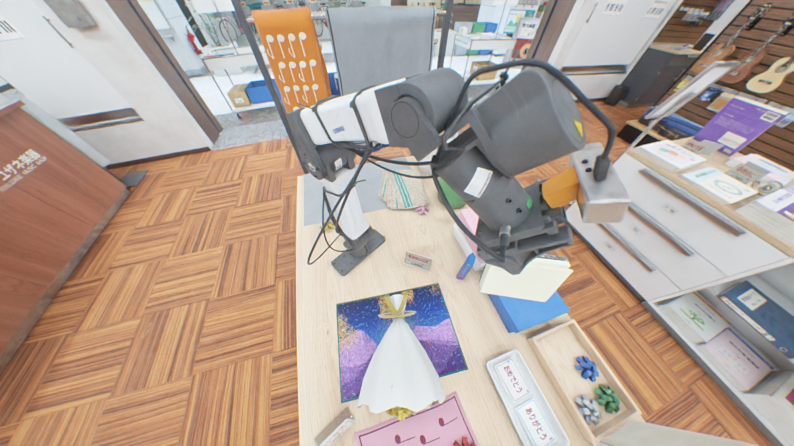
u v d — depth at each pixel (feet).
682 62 9.327
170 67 6.327
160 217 5.566
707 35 8.885
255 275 4.512
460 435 1.322
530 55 9.970
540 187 0.729
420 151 0.613
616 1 7.598
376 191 2.834
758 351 3.269
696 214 3.049
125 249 4.879
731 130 3.451
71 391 3.079
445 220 2.524
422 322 1.787
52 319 3.778
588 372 1.478
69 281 4.304
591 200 0.466
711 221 2.908
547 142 0.415
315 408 1.409
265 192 6.219
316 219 2.515
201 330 3.768
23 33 4.285
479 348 1.662
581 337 1.642
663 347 3.602
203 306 4.054
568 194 0.573
